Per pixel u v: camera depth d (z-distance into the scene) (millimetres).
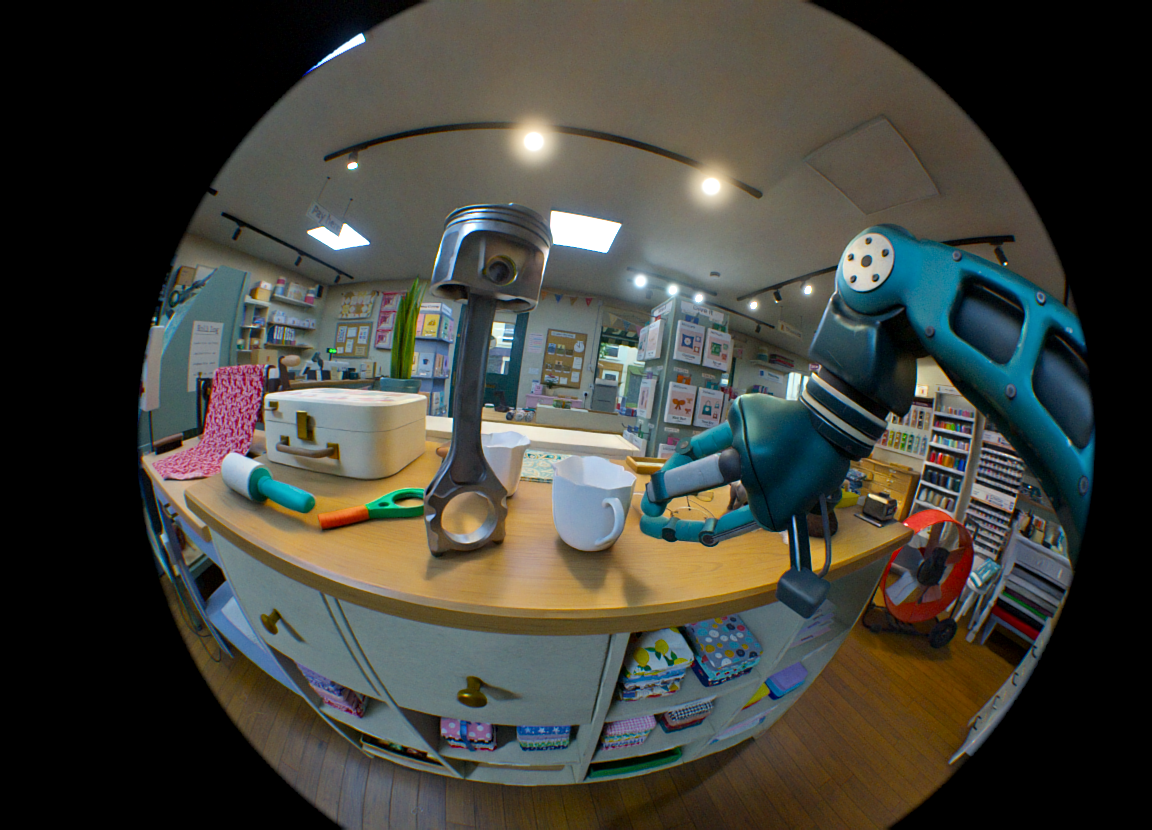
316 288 2430
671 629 368
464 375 202
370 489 287
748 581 243
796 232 1480
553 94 639
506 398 3986
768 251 1884
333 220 989
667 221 1825
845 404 118
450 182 1281
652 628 204
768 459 137
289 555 120
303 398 250
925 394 1596
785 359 4755
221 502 94
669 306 1162
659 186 1398
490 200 1604
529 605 183
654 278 3070
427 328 1688
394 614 150
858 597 438
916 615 805
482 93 547
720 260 2294
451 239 150
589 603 198
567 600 197
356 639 174
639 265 2768
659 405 1181
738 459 148
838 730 434
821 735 445
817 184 920
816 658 481
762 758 430
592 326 4079
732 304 3394
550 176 1360
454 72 345
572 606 191
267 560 107
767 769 378
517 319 3801
